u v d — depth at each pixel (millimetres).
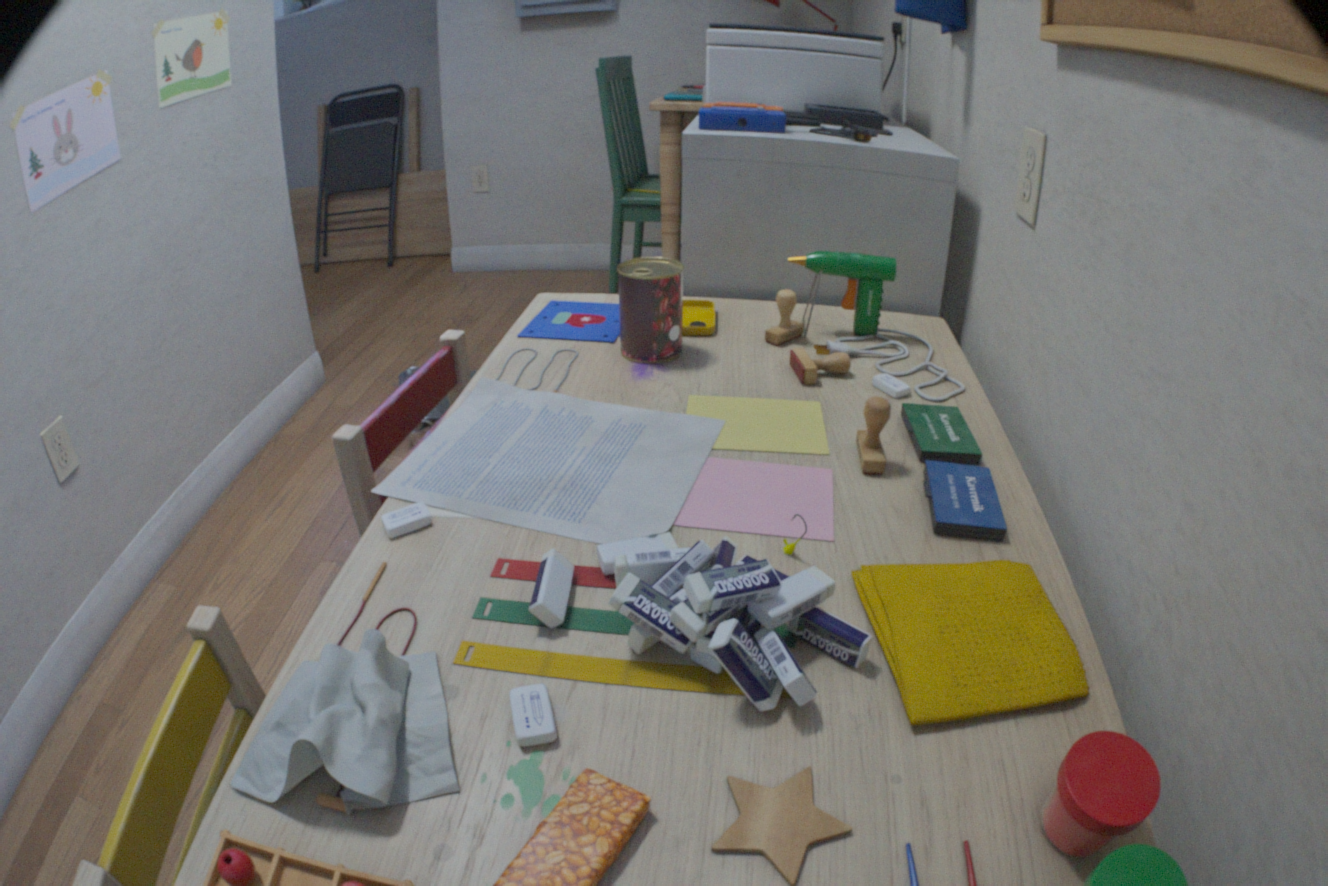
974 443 679
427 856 351
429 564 554
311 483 1589
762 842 362
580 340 894
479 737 423
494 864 351
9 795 760
